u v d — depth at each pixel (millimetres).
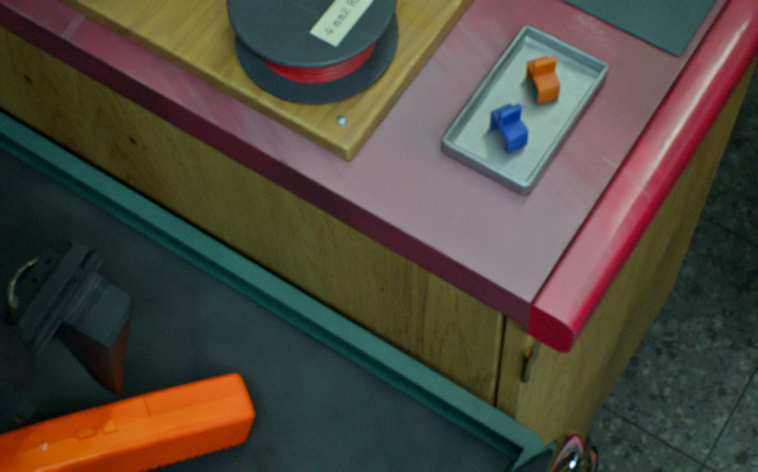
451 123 759
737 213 1700
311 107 765
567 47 782
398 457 749
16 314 648
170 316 797
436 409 763
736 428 1563
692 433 1562
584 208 745
